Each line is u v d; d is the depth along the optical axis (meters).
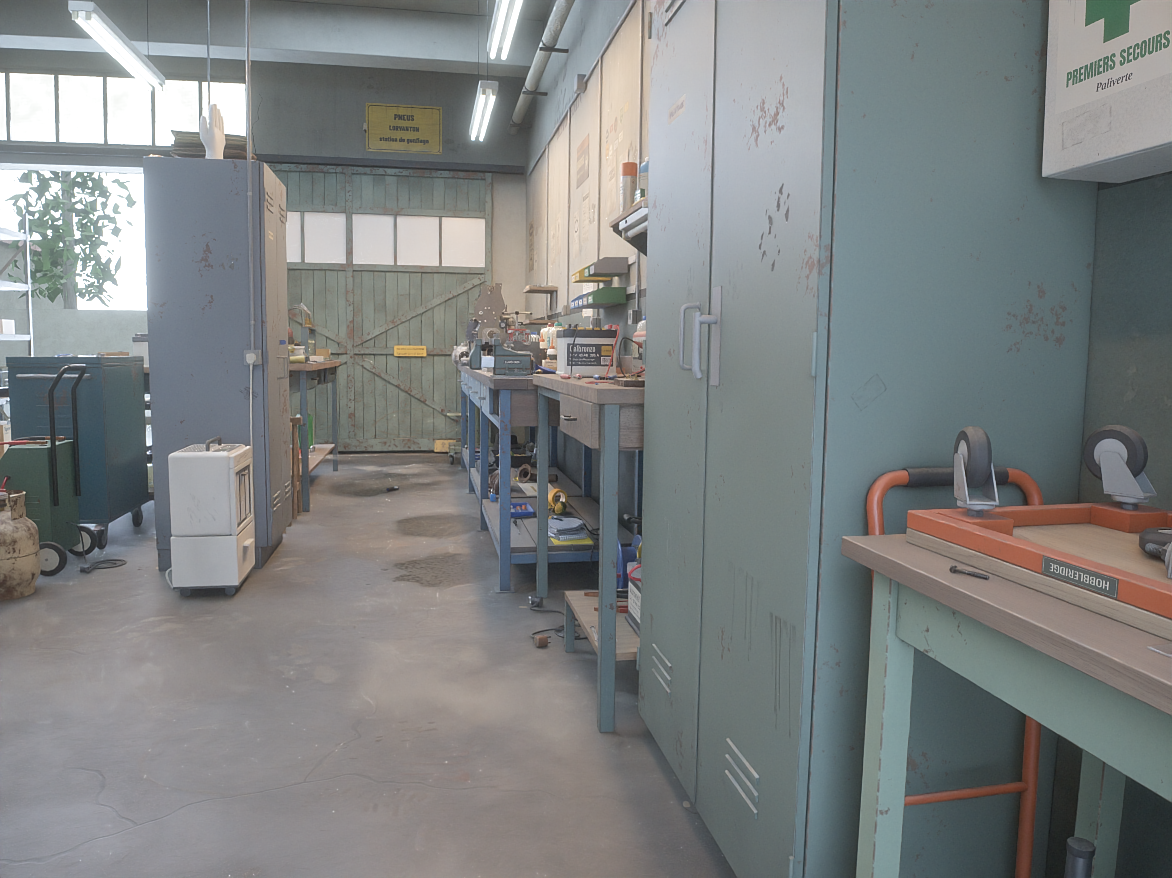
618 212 4.178
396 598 3.300
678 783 1.899
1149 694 0.593
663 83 1.828
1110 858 1.100
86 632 2.831
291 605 3.186
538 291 6.239
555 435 5.837
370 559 3.909
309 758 1.989
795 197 1.184
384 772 1.931
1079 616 0.727
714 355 1.518
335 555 3.974
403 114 7.668
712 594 1.542
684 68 1.680
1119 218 1.154
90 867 1.539
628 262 3.954
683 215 1.697
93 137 7.289
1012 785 1.190
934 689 1.217
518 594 3.379
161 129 7.390
